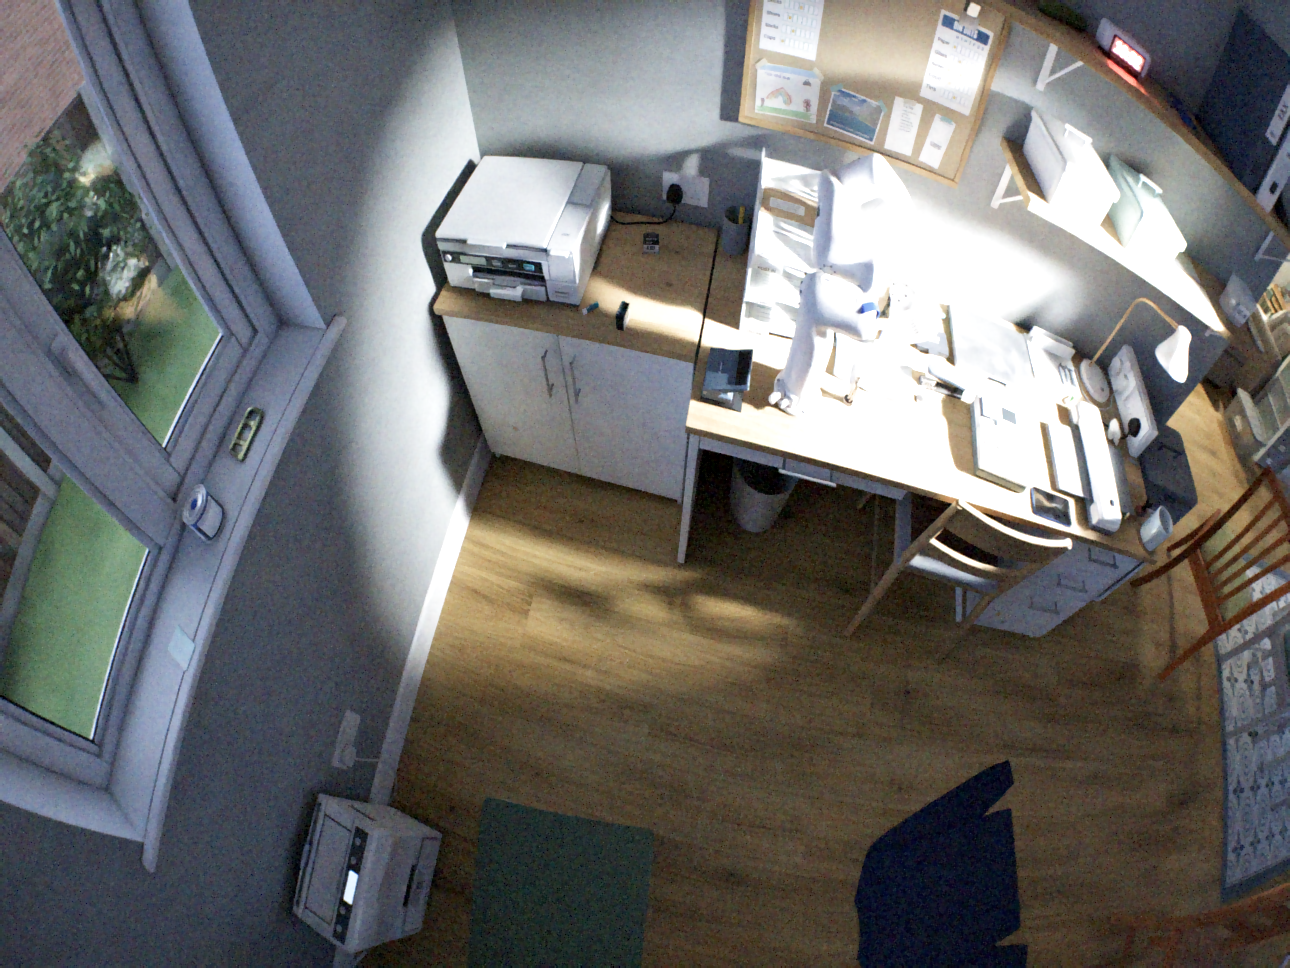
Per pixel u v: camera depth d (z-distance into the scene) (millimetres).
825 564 1881
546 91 1337
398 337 1327
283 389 954
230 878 770
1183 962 697
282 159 769
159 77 520
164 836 594
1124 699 1550
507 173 1410
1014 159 982
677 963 1322
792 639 1766
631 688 1704
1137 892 1177
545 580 1865
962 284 1421
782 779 1566
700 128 1331
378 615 1416
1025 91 921
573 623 1799
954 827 1439
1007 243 1253
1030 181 944
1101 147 905
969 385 1304
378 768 1454
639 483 1908
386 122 1055
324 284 987
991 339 1355
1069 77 832
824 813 1510
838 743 1606
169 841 606
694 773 1584
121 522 646
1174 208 877
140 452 685
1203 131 632
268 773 937
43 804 336
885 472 1185
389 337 1284
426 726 1632
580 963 993
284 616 996
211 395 868
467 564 1889
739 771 1583
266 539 919
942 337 1354
